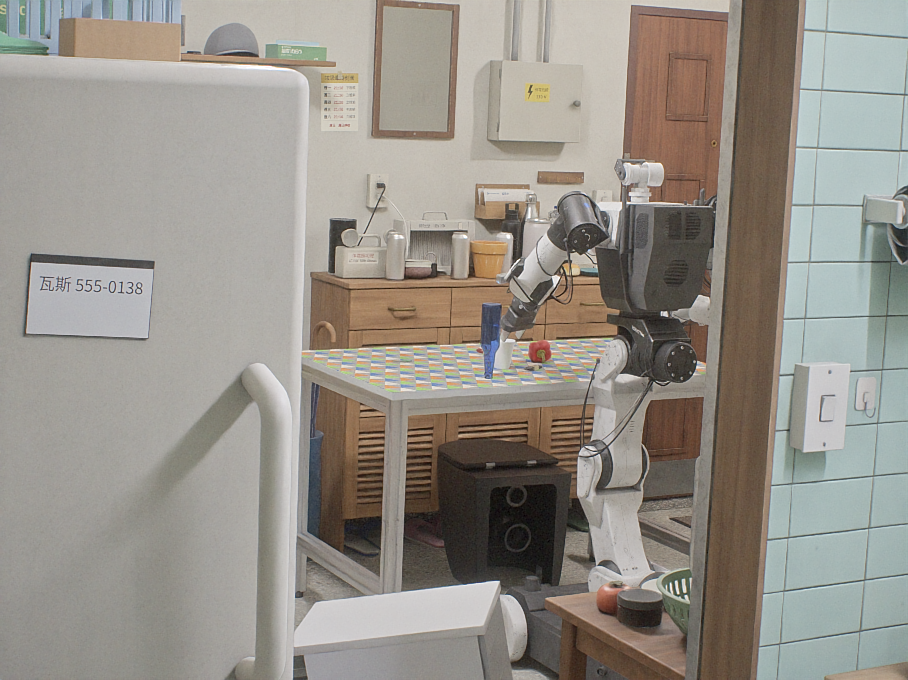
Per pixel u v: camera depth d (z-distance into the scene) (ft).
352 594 17.914
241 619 3.902
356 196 19.886
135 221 3.631
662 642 9.506
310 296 19.803
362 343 18.871
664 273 14.666
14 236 3.510
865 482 7.905
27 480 3.605
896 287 7.806
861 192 7.613
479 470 18.244
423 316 19.191
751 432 7.687
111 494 3.702
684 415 22.731
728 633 7.894
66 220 3.558
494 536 18.710
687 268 14.773
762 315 7.585
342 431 19.031
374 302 18.863
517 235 20.321
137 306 3.658
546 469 18.435
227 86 3.683
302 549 17.360
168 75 3.620
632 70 21.447
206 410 3.779
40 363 3.579
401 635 10.534
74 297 3.588
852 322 7.709
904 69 7.622
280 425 3.684
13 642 3.646
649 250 14.527
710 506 8.050
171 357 3.719
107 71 3.556
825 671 7.974
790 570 7.765
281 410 3.688
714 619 7.990
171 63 3.660
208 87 3.662
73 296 3.586
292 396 3.879
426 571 18.899
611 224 14.811
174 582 3.807
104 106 3.558
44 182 3.522
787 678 7.863
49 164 3.521
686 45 21.802
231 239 3.743
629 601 9.731
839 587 7.931
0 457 3.569
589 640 10.035
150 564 3.772
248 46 18.243
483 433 19.848
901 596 8.139
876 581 8.042
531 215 20.398
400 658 10.557
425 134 20.116
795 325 7.548
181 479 3.776
